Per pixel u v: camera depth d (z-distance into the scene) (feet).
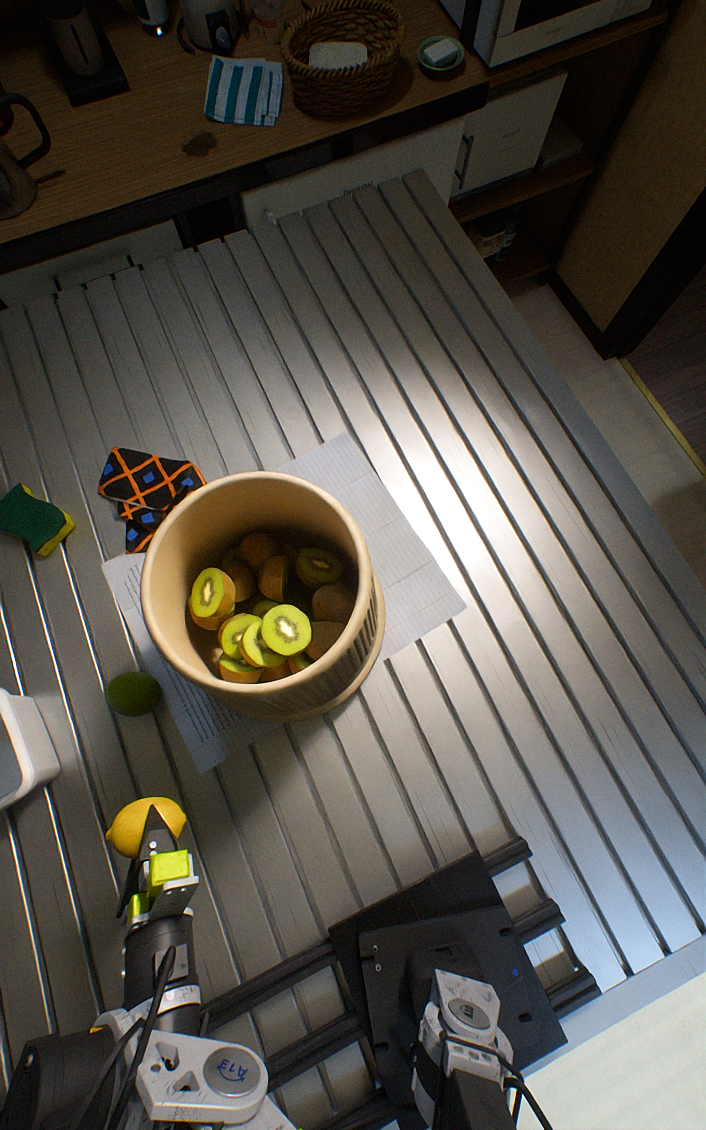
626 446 5.659
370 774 2.044
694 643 2.199
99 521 2.360
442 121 3.316
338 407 2.585
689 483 5.528
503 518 2.367
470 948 1.753
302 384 2.579
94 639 2.239
